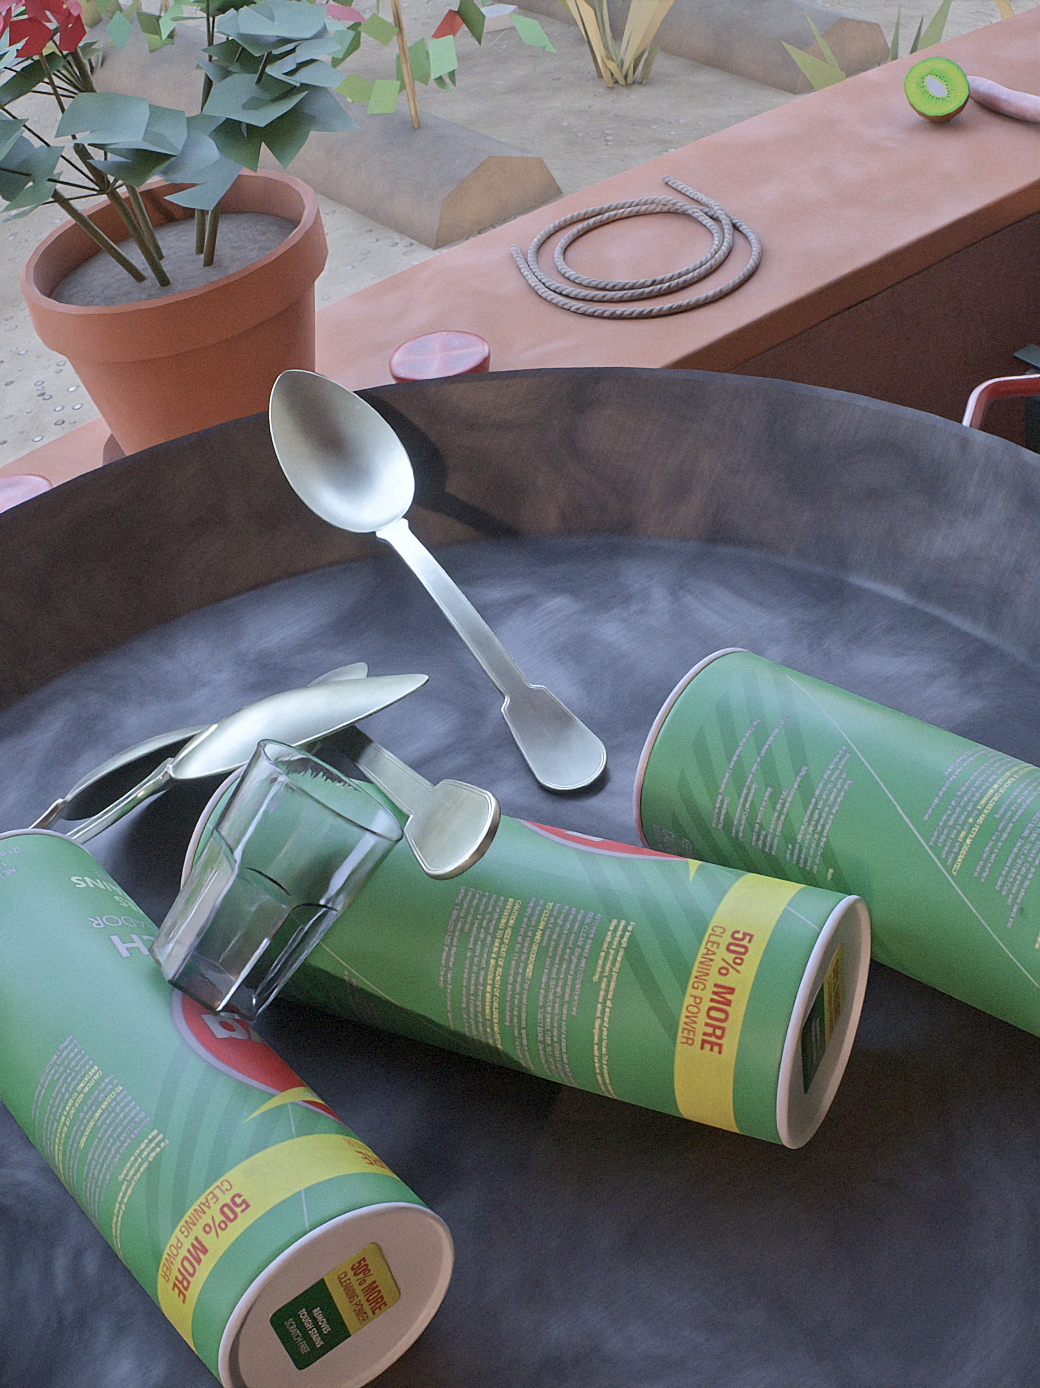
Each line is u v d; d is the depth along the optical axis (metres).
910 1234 0.424
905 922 0.451
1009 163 1.343
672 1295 0.421
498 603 0.651
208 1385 0.416
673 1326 0.414
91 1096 0.416
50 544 0.655
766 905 0.431
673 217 1.336
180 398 1.031
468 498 0.681
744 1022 0.415
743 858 0.482
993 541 0.596
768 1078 0.414
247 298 0.992
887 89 1.485
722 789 0.482
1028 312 1.383
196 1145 0.396
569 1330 0.417
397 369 1.155
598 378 0.666
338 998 0.472
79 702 0.641
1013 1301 0.403
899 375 1.319
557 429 0.673
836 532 0.636
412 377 1.144
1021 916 0.429
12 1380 0.421
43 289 1.061
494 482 0.679
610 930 0.435
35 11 0.827
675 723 0.494
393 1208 0.385
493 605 0.651
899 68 1.521
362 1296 0.396
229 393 1.039
